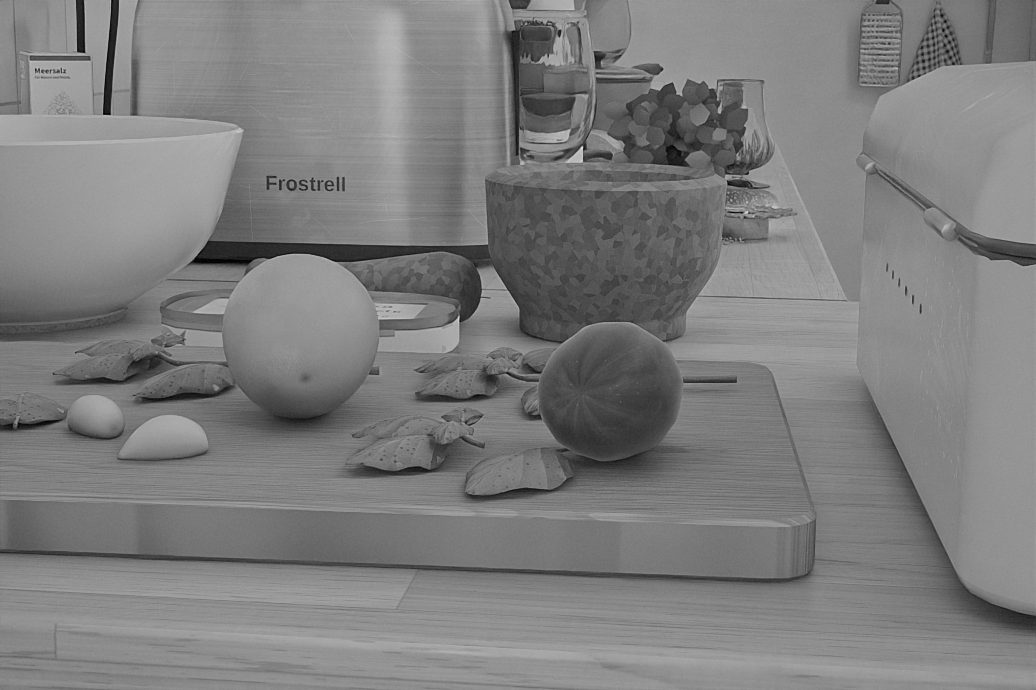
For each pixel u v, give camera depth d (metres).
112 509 0.509
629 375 0.534
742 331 0.908
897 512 0.573
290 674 0.454
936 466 0.523
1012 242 0.442
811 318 0.951
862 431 0.687
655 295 0.851
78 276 0.842
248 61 1.099
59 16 1.334
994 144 0.461
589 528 0.498
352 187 1.107
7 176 0.799
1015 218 0.440
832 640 0.452
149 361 0.710
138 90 1.123
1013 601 0.458
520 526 0.500
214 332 0.795
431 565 0.504
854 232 3.978
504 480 0.513
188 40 1.102
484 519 0.500
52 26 1.321
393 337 0.788
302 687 0.455
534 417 0.618
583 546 0.499
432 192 1.105
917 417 0.569
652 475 0.541
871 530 0.552
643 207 0.830
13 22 1.248
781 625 0.463
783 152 3.962
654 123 1.554
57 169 0.805
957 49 3.851
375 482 0.528
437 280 0.893
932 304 0.542
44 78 1.116
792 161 3.964
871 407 0.730
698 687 0.441
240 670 0.456
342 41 1.092
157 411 0.620
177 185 0.854
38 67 1.113
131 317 0.926
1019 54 3.859
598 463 0.555
